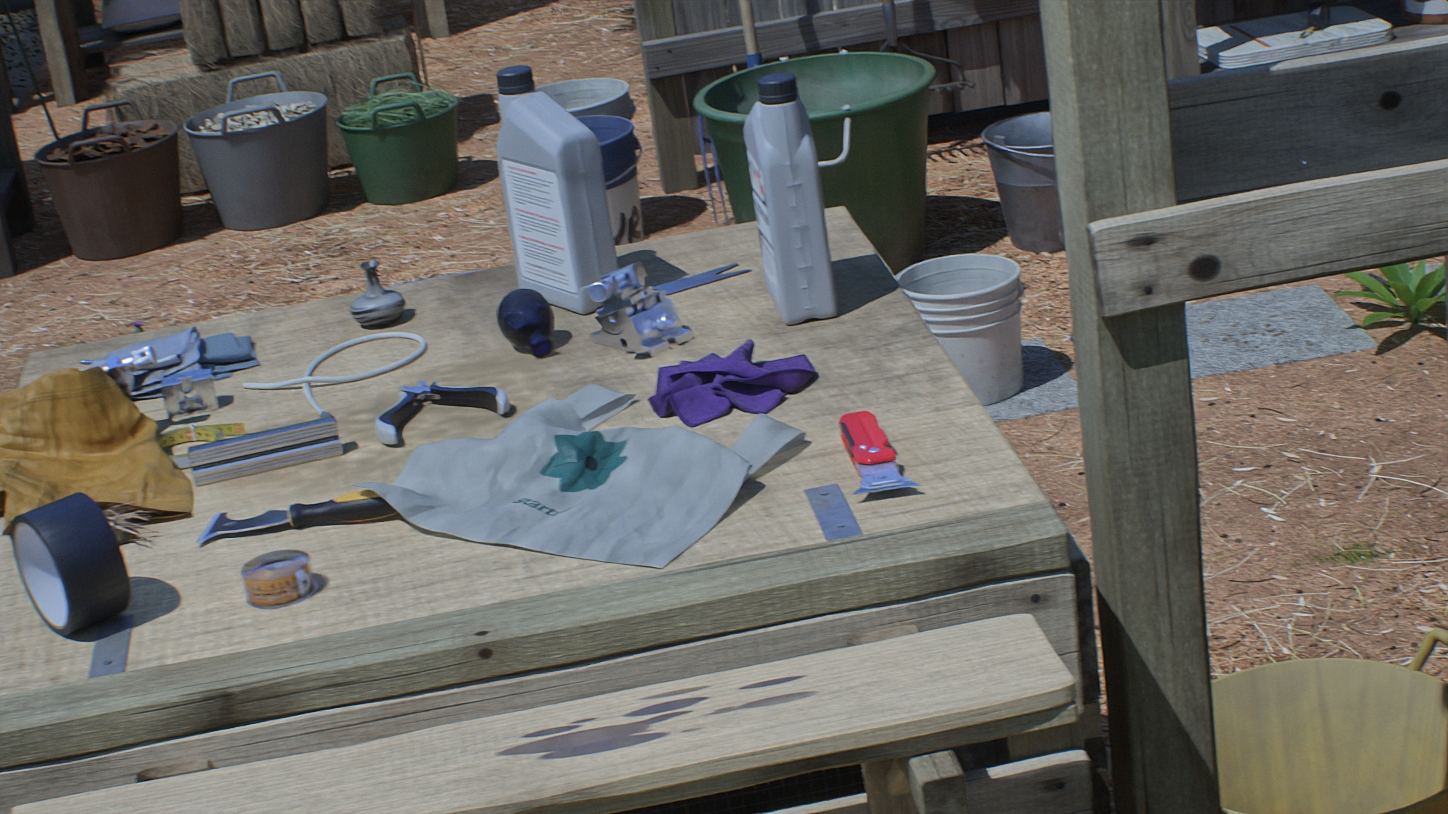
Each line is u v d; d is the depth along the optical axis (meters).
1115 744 2.531
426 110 6.755
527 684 2.091
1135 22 2.203
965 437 2.337
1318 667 3.145
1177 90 2.326
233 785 1.979
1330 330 4.974
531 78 2.811
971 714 1.936
